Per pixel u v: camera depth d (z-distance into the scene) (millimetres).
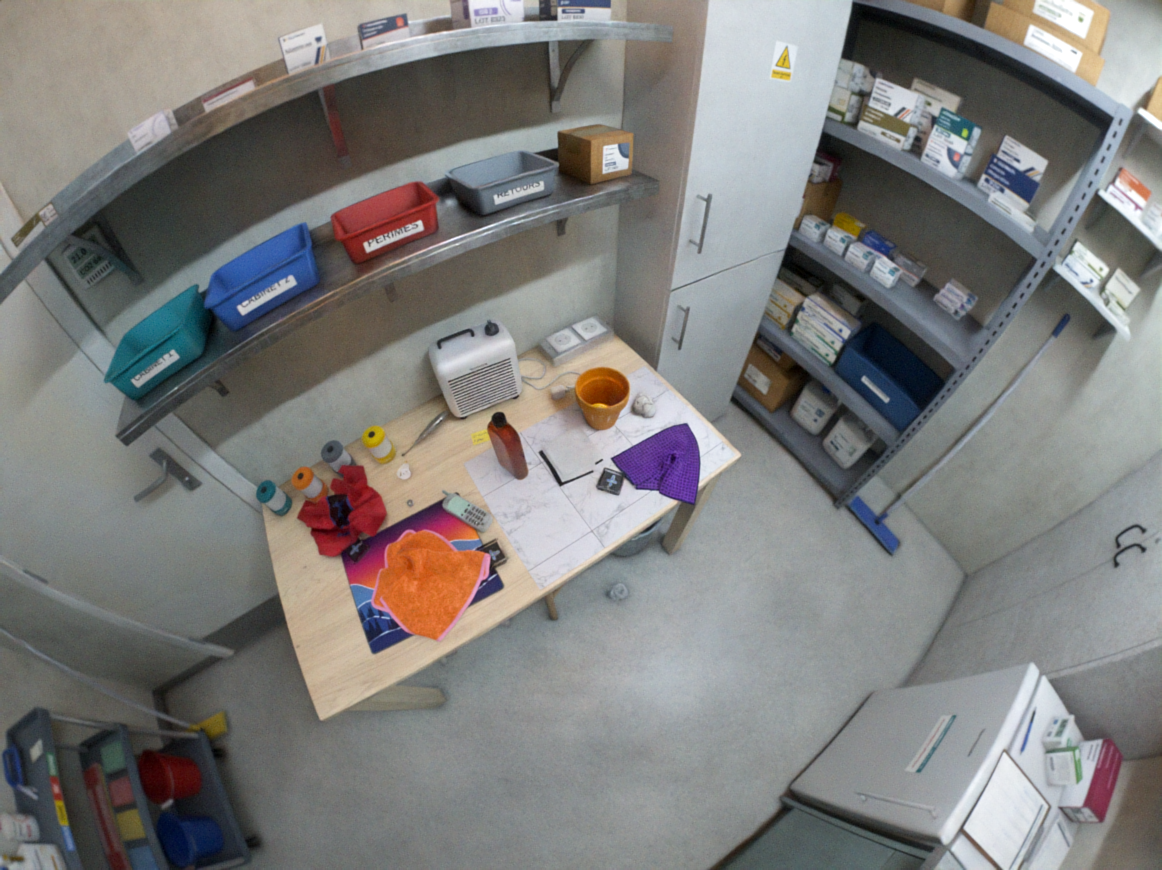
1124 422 643
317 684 702
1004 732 497
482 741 1234
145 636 887
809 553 1644
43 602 480
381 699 864
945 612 1422
